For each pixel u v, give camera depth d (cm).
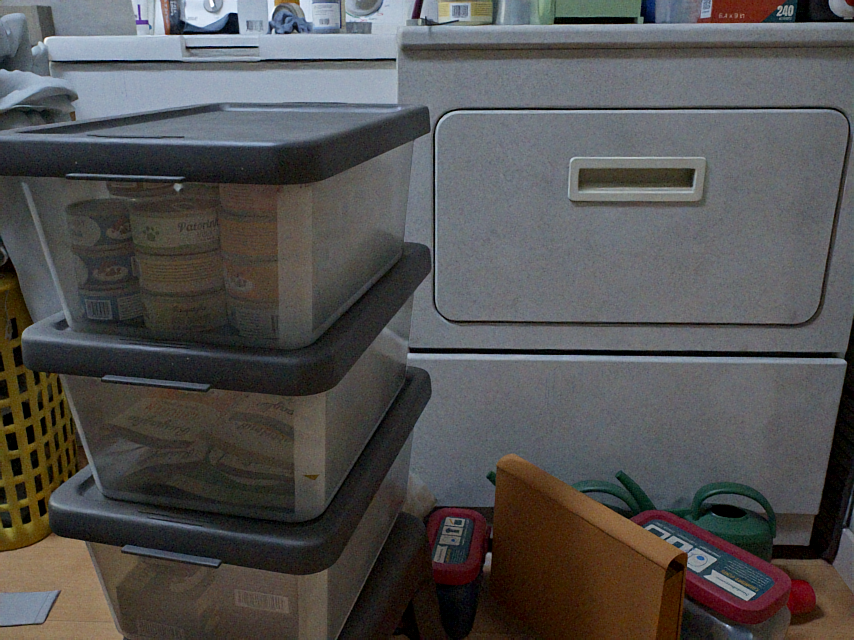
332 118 87.0
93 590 135.3
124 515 72.8
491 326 129.1
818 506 136.1
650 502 133.2
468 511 131.6
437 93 117.0
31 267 130.5
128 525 72.4
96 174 60.8
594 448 134.4
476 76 115.9
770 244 121.9
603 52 114.0
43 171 62.1
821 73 113.5
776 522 138.7
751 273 123.6
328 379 64.6
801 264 122.8
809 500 135.7
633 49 113.6
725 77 114.3
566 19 129.0
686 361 128.3
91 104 151.7
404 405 94.8
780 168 118.0
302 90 148.9
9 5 211.7
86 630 125.9
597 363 129.1
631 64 114.3
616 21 128.2
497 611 129.5
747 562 114.5
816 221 120.4
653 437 133.1
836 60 112.8
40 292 132.4
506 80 115.9
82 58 147.9
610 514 110.3
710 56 113.4
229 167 58.2
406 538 99.9
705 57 113.5
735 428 131.8
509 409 132.6
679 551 102.3
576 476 136.4
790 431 131.5
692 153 117.9
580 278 125.3
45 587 136.1
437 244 124.5
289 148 57.3
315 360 63.5
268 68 147.9
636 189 120.5
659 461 134.6
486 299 127.2
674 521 124.0
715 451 133.4
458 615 119.7
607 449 134.3
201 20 194.6
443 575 117.2
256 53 150.9
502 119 117.5
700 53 113.4
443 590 119.0
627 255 123.6
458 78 116.2
